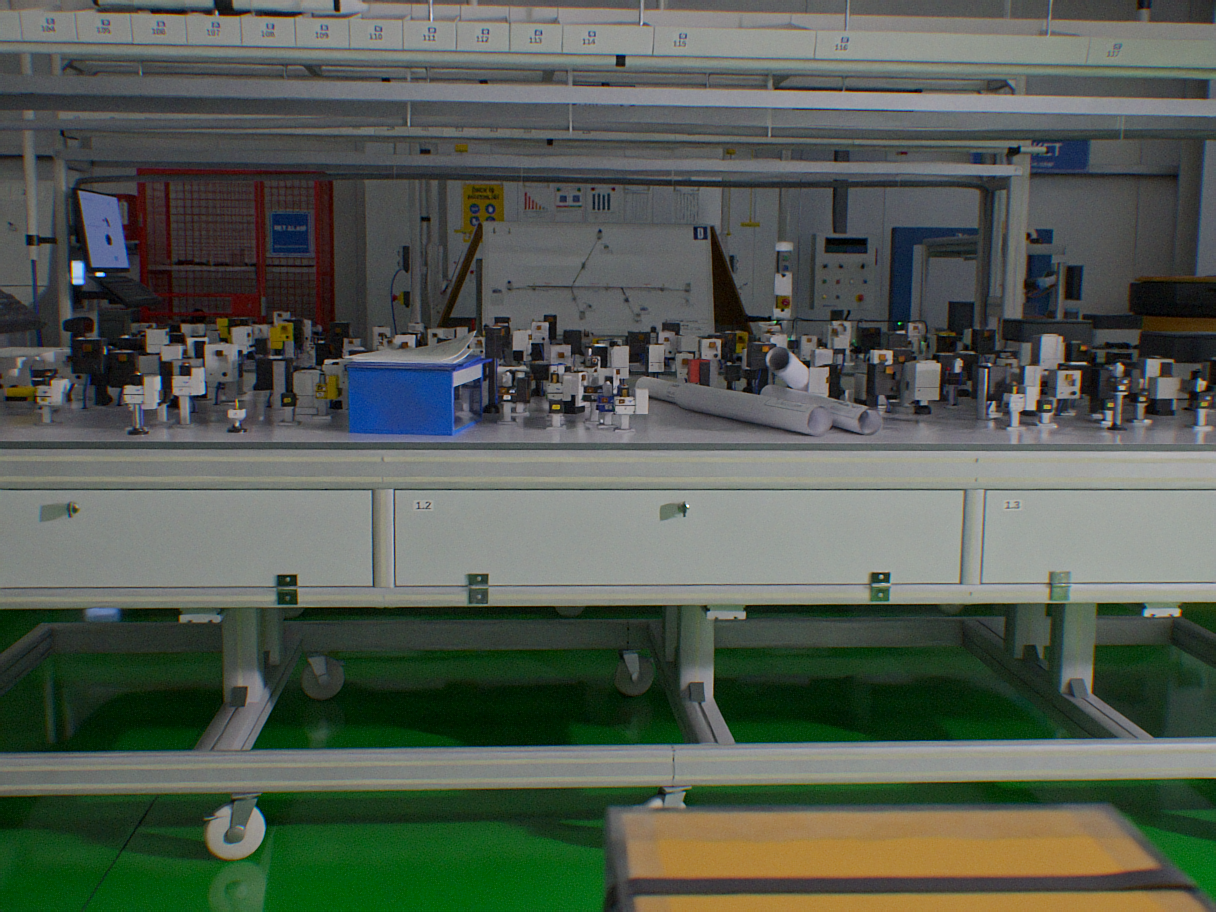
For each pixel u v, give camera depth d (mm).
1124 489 3047
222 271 9869
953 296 10264
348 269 9929
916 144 5036
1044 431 2976
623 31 3003
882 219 10150
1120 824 1029
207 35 2950
